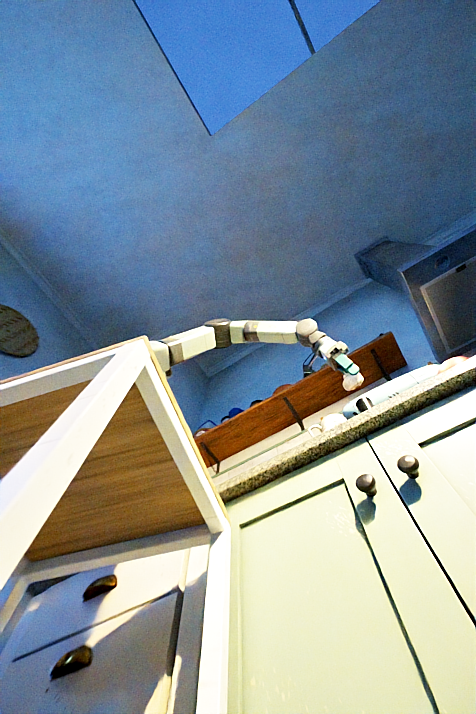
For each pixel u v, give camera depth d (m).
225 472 1.704
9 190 2.476
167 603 0.578
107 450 0.529
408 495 0.486
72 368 0.438
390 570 0.420
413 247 2.113
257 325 1.110
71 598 0.742
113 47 2.129
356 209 2.521
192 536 0.577
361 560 0.458
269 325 1.090
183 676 0.470
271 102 2.245
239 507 0.670
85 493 0.568
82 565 0.605
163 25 2.346
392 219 2.548
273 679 0.405
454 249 1.231
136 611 0.604
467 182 2.440
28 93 2.231
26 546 0.188
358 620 0.403
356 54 2.139
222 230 2.591
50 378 0.444
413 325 1.818
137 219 2.558
